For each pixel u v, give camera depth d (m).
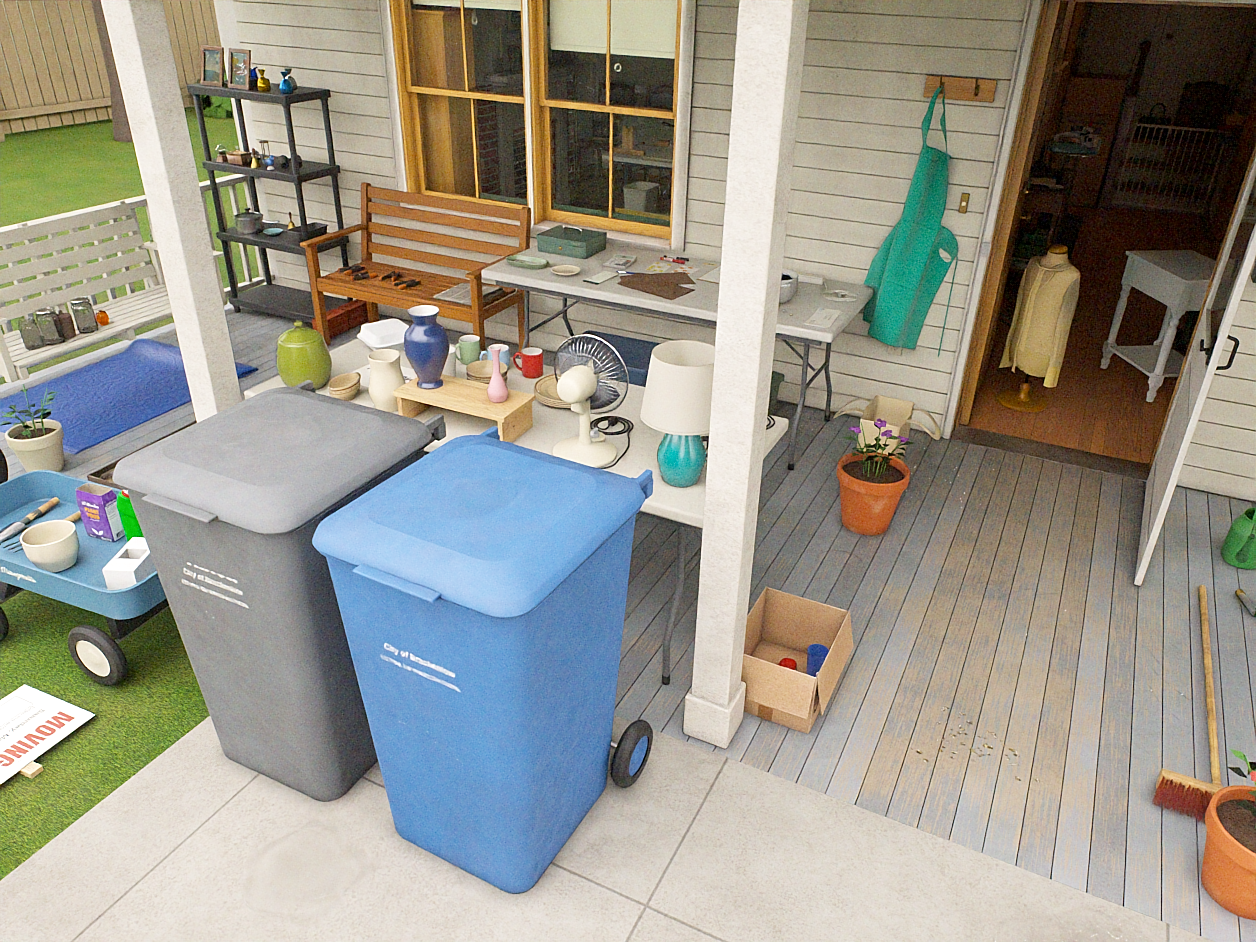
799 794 2.813
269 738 2.700
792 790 2.826
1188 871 2.614
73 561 3.213
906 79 4.279
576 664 2.320
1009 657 3.384
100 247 5.119
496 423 3.268
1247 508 4.342
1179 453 3.486
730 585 2.692
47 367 5.421
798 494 4.359
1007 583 3.781
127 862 2.560
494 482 2.318
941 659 3.365
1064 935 2.434
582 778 2.603
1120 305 5.572
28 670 3.211
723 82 4.649
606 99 5.021
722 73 4.633
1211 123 9.320
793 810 2.761
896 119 4.369
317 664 2.477
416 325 3.110
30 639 3.351
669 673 3.201
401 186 5.770
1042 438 4.921
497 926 2.416
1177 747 3.020
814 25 4.355
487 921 2.428
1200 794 2.772
